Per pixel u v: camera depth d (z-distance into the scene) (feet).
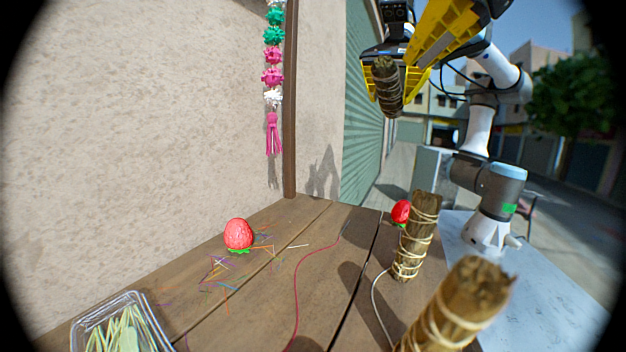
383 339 0.414
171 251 0.760
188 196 0.842
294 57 1.140
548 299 0.400
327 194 2.816
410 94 0.584
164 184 0.704
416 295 0.566
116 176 0.482
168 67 0.576
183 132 0.751
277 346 0.400
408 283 0.633
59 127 0.246
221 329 0.424
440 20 0.277
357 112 4.613
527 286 0.535
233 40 0.839
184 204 0.824
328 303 0.571
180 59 0.613
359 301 0.574
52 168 0.244
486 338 0.391
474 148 1.102
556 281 0.463
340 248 0.897
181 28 0.548
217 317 0.465
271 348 0.391
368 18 4.561
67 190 0.300
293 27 1.030
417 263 0.597
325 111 2.229
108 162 0.443
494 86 0.827
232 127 1.039
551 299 0.389
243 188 1.231
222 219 1.090
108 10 0.247
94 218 0.402
